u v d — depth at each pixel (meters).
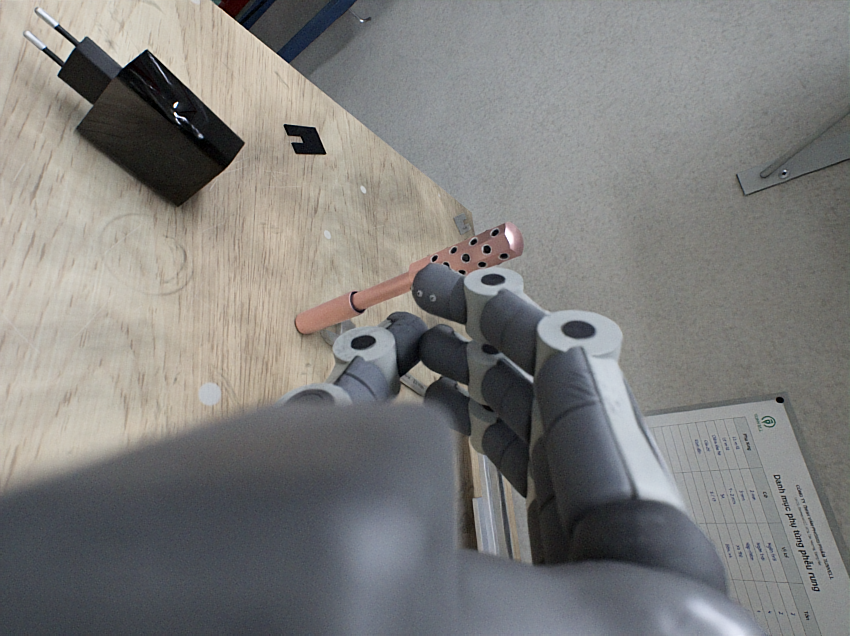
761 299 0.445
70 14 0.267
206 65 0.338
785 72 0.480
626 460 0.087
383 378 0.172
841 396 0.395
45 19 0.215
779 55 0.487
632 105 0.575
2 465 0.191
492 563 0.071
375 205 0.470
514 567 0.071
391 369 0.180
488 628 0.058
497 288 0.153
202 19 0.348
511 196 0.655
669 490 0.084
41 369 0.209
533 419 0.143
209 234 0.300
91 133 0.247
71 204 0.238
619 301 0.526
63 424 0.210
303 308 0.349
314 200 0.394
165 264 0.270
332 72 1.045
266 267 0.331
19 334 0.207
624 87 0.587
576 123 0.618
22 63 0.239
